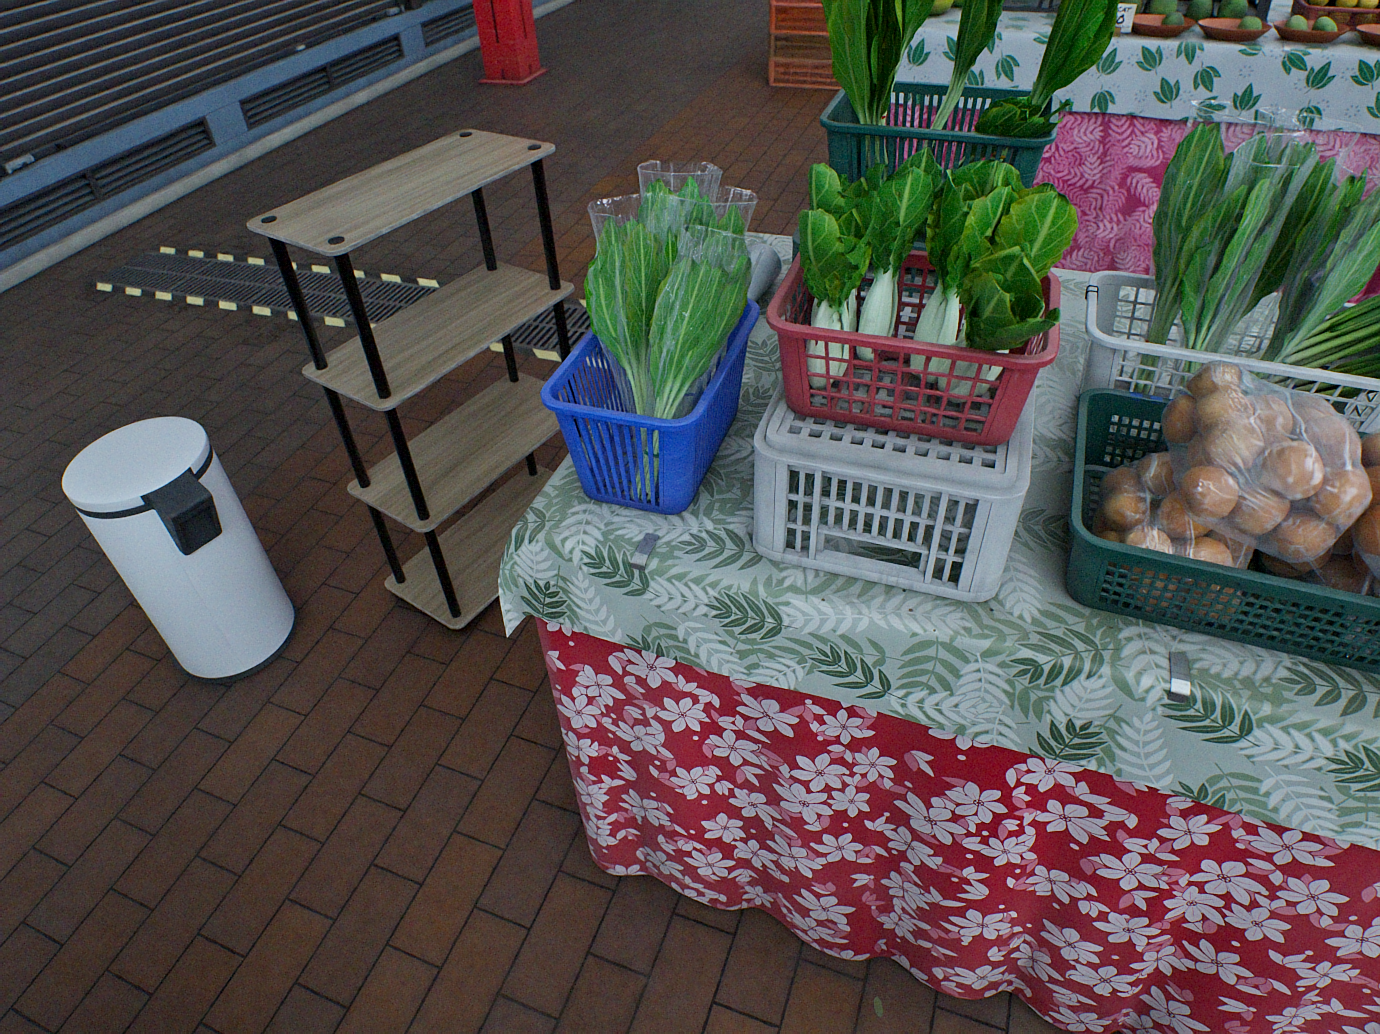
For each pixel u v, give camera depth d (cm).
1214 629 89.7
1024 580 98.8
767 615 101.6
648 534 108.4
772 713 115.0
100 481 172.9
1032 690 93.0
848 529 107.1
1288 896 99.4
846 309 93.3
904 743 110.2
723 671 110.2
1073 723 93.7
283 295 368.0
